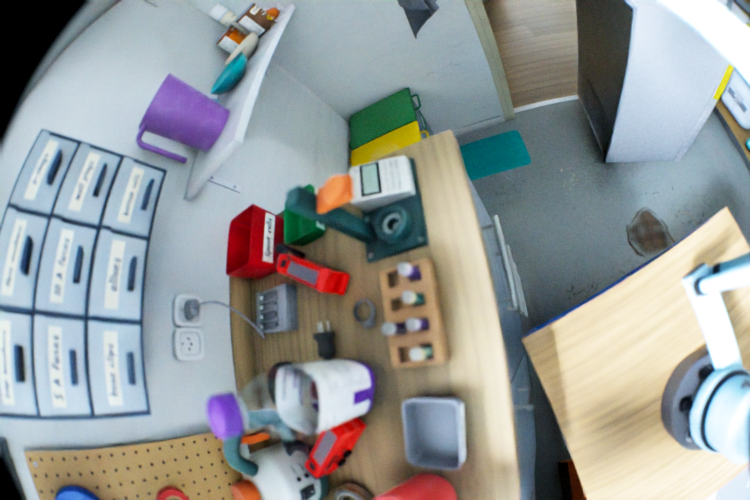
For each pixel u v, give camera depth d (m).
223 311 0.482
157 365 0.321
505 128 1.226
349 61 0.773
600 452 0.322
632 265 0.935
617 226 0.973
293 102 0.770
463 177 0.358
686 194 0.808
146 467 0.223
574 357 0.364
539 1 1.149
